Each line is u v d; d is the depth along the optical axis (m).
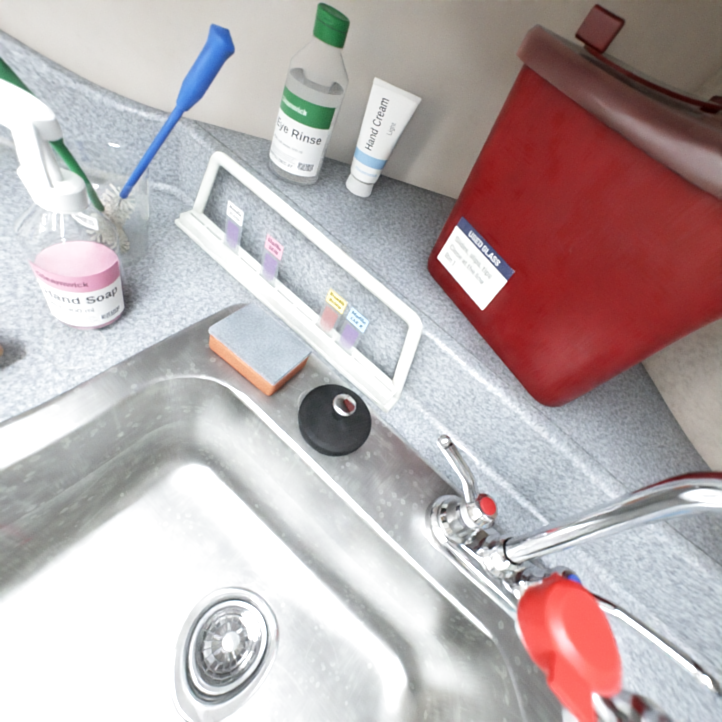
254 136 0.505
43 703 0.363
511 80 0.486
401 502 0.383
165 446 0.458
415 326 0.383
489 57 0.462
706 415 0.464
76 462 0.336
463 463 0.328
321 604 0.466
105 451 0.363
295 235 0.444
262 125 0.498
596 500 0.382
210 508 0.485
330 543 0.426
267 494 0.461
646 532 0.366
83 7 0.405
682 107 0.313
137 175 0.382
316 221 0.444
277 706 0.399
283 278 0.495
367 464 0.393
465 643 0.363
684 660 0.293
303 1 0.401
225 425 0.433
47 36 0.420
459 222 0.405
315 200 0.467
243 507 0.495
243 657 0.425
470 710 0.357
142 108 0.448
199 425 0.446
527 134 0.320
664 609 0.402
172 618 0.407
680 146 0.242
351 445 0.378
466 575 0.362
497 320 0.404
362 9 0.411
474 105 0.509
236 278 0.475
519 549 0.329
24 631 0.376
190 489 0.489
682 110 0.294
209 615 0.421
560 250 0.330
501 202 0.360
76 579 0.397
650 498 0.234
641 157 0.262
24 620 0.378
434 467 0.420
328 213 0.461
